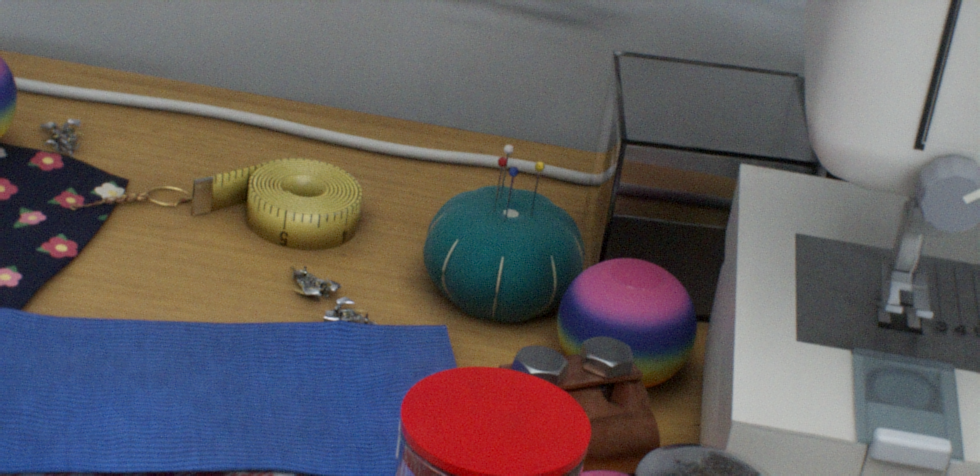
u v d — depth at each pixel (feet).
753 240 2.864
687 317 3.046
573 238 3.172
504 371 2.547
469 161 3.524
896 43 2.430
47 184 3.311
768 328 2.702
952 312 2.786
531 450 2.432
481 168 3.530
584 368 2.902
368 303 3.182
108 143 3.444
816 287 2.792
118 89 3.583
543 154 3.592
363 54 3.680
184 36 3.695
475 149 3.577
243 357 3.016
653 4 3.594
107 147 3.434
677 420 3.050
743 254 2.833
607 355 2.899
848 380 2.634
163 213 3.303
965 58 2.427
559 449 2.439
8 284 3.075
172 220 3.291
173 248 3.231
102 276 3.150
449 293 3.172
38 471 2.767
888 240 2.908
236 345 3.035
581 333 3.029
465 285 3.128
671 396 3.094
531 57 3.654
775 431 2.541
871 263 2.856
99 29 3.704
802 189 2.987
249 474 2.813
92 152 3.417
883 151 2.485
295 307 3.150
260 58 3.700
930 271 2.859
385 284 3.227
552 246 3.141
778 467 2.562
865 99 2.467
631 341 3.008
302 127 3.528
